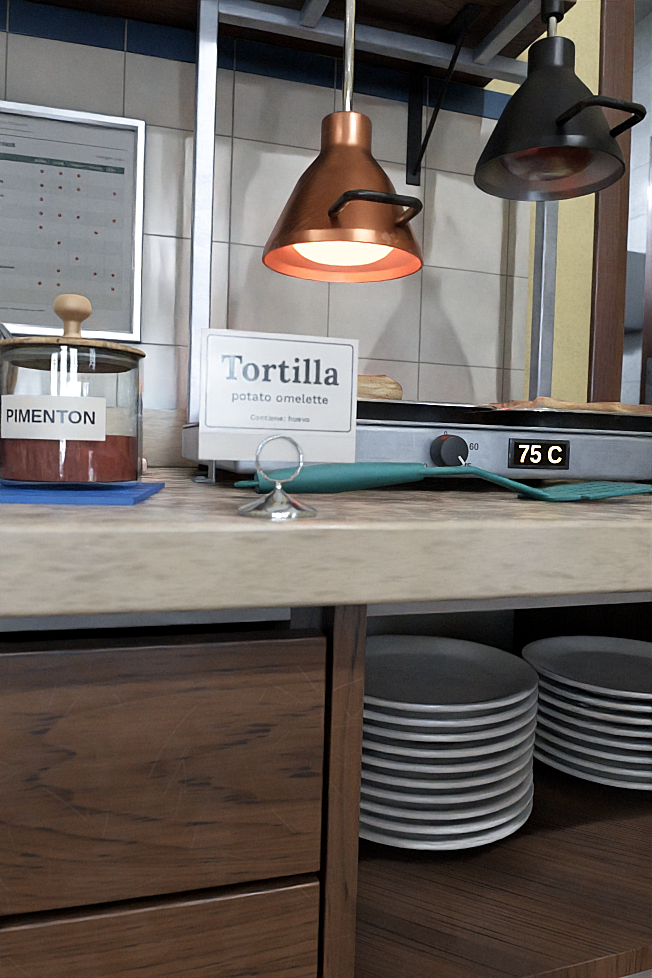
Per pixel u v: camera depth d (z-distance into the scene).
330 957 0.374
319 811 0.366
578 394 1.194
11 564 0.286
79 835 0.330
